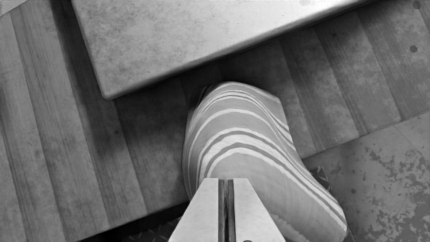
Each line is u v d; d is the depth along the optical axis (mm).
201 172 226
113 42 500
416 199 1286
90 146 579
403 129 1329
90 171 573
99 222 558
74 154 580
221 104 361
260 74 567
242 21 484
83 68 602
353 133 537
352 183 1319
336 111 545
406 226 1276
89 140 581
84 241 1221
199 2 495
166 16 497
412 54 545
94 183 569
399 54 547
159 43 492
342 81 551
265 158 268
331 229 395
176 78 581
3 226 574
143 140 571
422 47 545
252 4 486
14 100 607
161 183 557
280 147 349
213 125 295
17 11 634
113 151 574
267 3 484
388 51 550
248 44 482
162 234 1271
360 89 546
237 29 483
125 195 560
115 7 508
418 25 551
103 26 505
